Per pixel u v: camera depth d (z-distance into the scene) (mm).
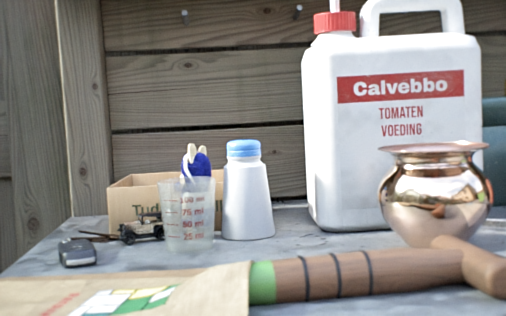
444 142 754
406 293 563
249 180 796
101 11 1049
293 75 1069
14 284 649
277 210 992
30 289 630
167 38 1056
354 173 801
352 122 796
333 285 550
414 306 530
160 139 1067
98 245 817
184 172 806
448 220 663
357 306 535
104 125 1025
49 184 1138
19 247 1144
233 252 740
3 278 678
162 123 1065
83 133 1023
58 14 1009
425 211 663
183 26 1055
